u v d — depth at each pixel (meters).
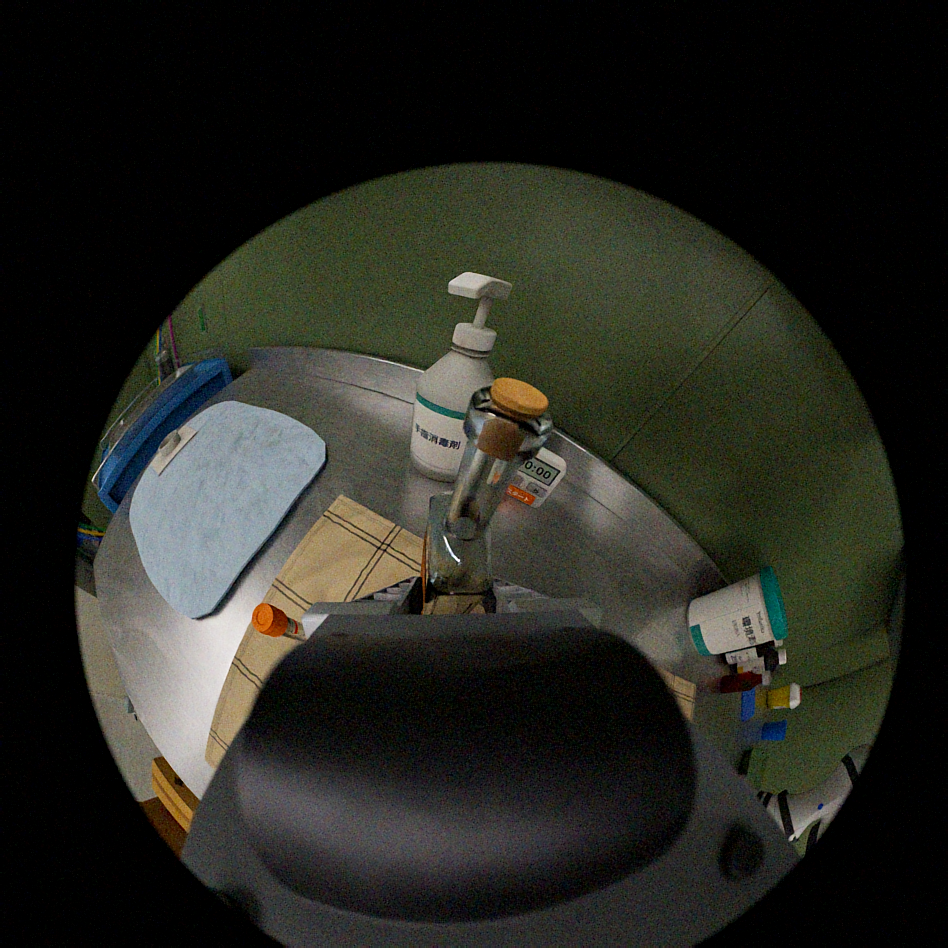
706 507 0.259
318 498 0.201
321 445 0.211
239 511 0.152
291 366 0.238
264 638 0.143
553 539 0.274
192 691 0.091
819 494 0.102
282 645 0.148
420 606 0.117
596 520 0.314
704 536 0.299
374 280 0.124
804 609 0.234
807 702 0.348
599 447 0.277
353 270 0.101
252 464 0.170
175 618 0.100
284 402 0.226
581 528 0.297
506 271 0.113
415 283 0.135
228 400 0.189
